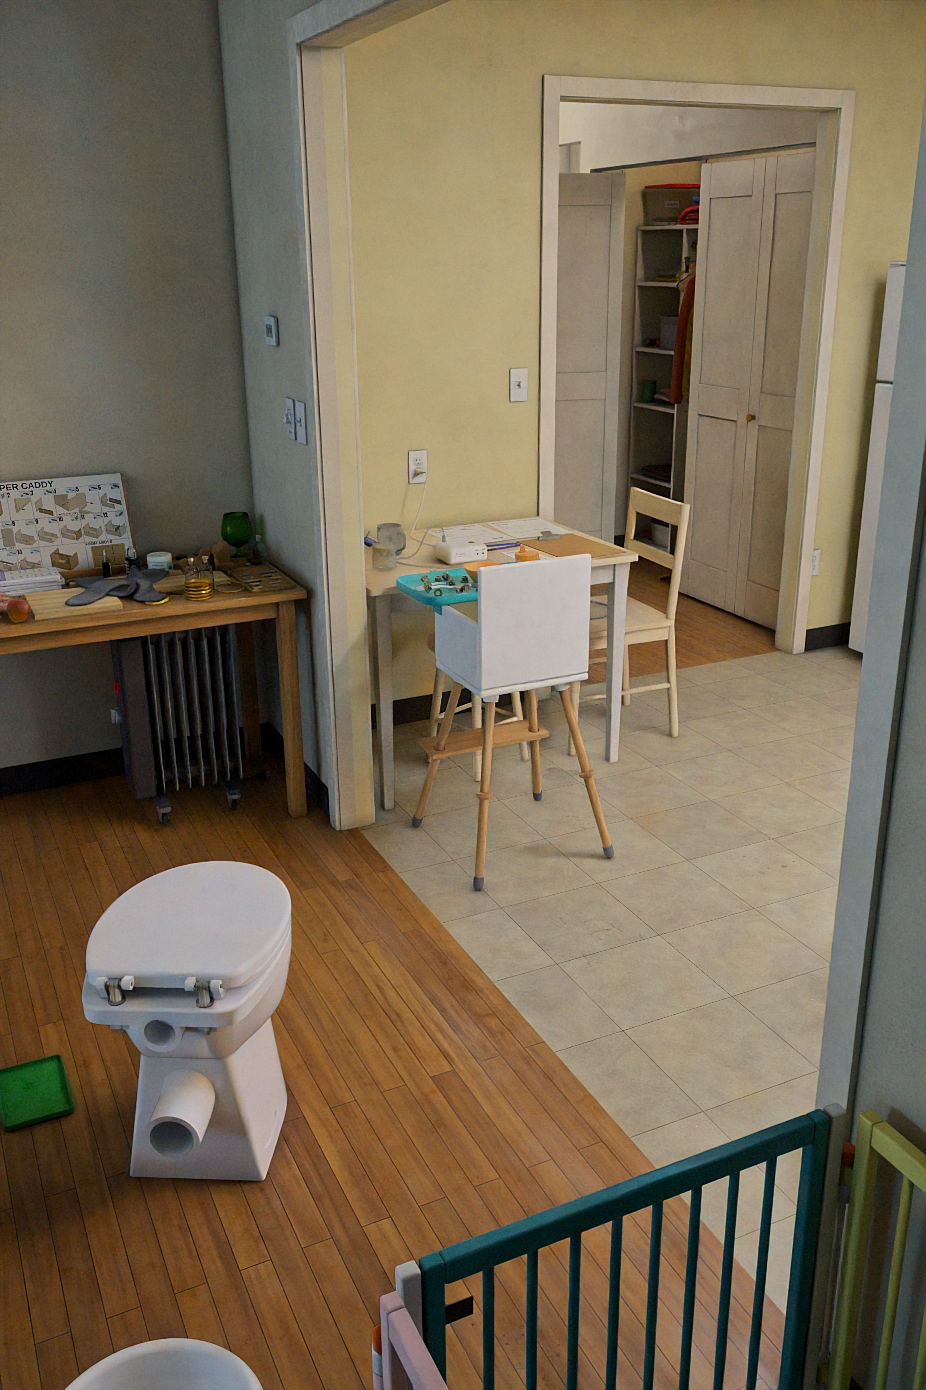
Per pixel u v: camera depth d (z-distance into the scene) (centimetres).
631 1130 244.5
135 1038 220.0
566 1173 233.4
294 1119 248.8
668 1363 193.7
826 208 468.4
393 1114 249.8
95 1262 214.4
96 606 336.7
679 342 600.8
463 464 433.7
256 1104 233.1
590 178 607.3
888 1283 168.8
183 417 386.6
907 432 139.5
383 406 414.1
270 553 396.0
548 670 332.6
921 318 135.1
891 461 142.4
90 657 397.3
